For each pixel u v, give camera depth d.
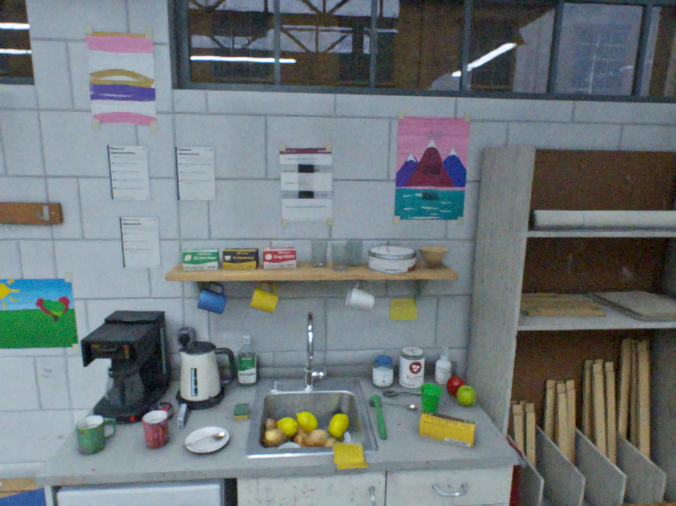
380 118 1.800
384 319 1.969
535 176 1.874
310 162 1.805
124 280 1.839
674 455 1.953
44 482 1.330
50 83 1.669
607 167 1.893
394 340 1.994
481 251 1.861
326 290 1.920
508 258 1.622
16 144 1.702
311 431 1.790
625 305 1.756
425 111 1.805
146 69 1.686
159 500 1.408
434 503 1.484
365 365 1.976
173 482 1.429
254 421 1.619
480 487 1.487
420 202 1.876
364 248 1.898
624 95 1.976
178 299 1.876
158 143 1.744
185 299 1.879
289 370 1.949
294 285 1.904
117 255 1.816
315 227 1.862
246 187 1.806
